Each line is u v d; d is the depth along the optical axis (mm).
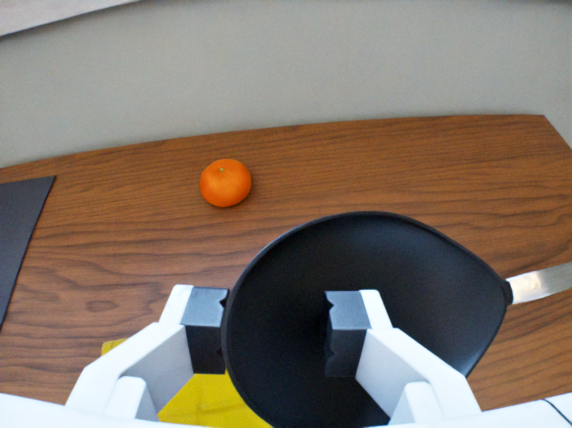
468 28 358
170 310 78
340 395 92
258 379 76
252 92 407
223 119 434
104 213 350
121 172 388
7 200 363
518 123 434
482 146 402
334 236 106
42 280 298
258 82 397
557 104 460
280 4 324
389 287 116
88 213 350
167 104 403
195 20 326
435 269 121
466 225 329
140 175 383
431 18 347
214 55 362
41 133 401
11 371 239
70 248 322
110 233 333
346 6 332
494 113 469
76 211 353
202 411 226
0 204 360
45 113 379
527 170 376
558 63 398
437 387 59
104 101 384
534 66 402
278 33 350
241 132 424
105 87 369
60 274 303
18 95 349
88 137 422
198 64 367
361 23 349
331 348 79
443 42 373
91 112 392
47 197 368
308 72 394
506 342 253
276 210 346
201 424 220
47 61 326
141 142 444
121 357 62
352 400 93
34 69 329
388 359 71
